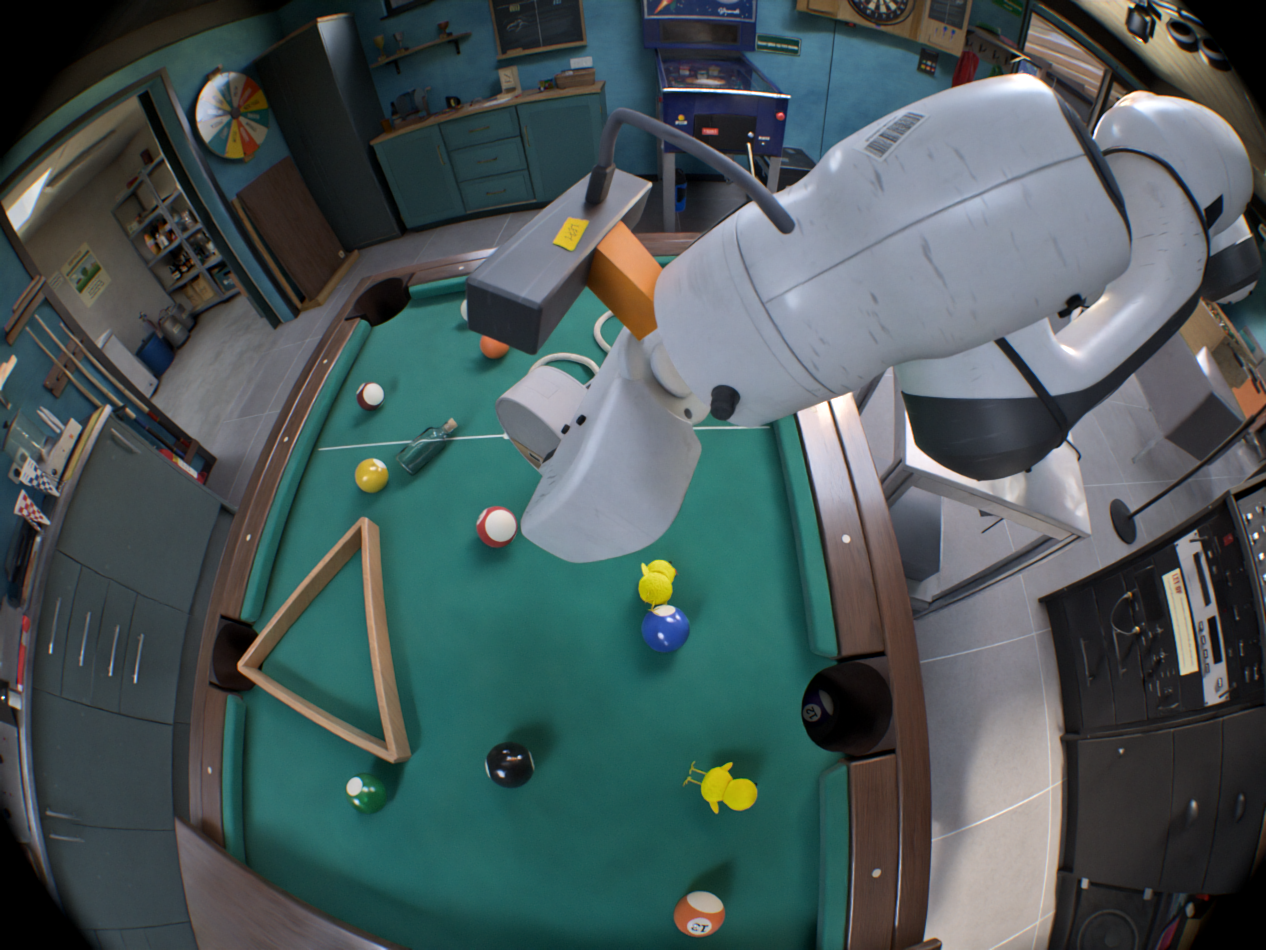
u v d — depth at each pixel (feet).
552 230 0.463
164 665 2.768
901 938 0.688
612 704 1.326
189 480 3.640
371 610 1.396
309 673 1.355
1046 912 1.569
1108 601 2.505
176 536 3.351
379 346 2.339
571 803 1.154
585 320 2.287
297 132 5.106
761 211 0.400
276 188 5.332
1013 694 3.149
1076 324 0.497
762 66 6.061
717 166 0.374
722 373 0.489
